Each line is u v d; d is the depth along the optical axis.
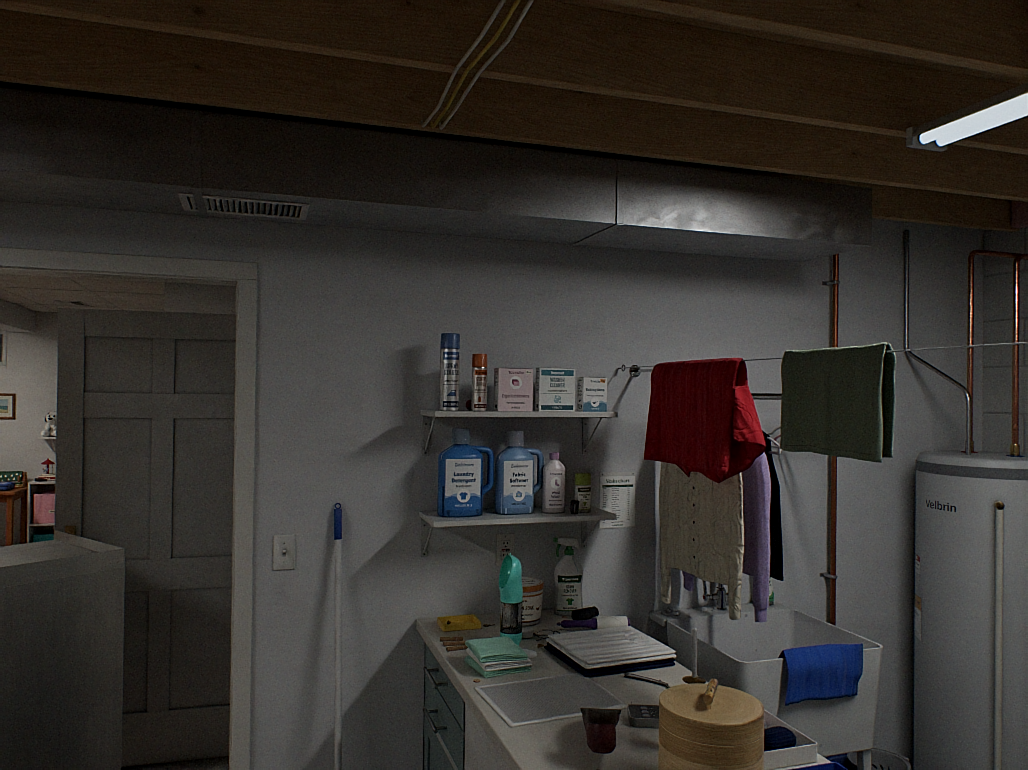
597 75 1.829
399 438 2.677
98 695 2.648
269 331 2.547
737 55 1.948
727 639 2.930
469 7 1.734
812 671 2.442
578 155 2.335
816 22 1.531
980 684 2.860
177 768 3.454
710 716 1.465
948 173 2.679
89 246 2.385
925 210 3.164
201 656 3.545
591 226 2.418
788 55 1.995
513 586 2.376
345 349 2.622
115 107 1.948
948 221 3.201
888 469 3.323
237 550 2.500
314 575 2.587
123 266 2.401
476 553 2.759
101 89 1.881
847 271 3.262
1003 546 2.829
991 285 3.451
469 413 2.511
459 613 2.739
